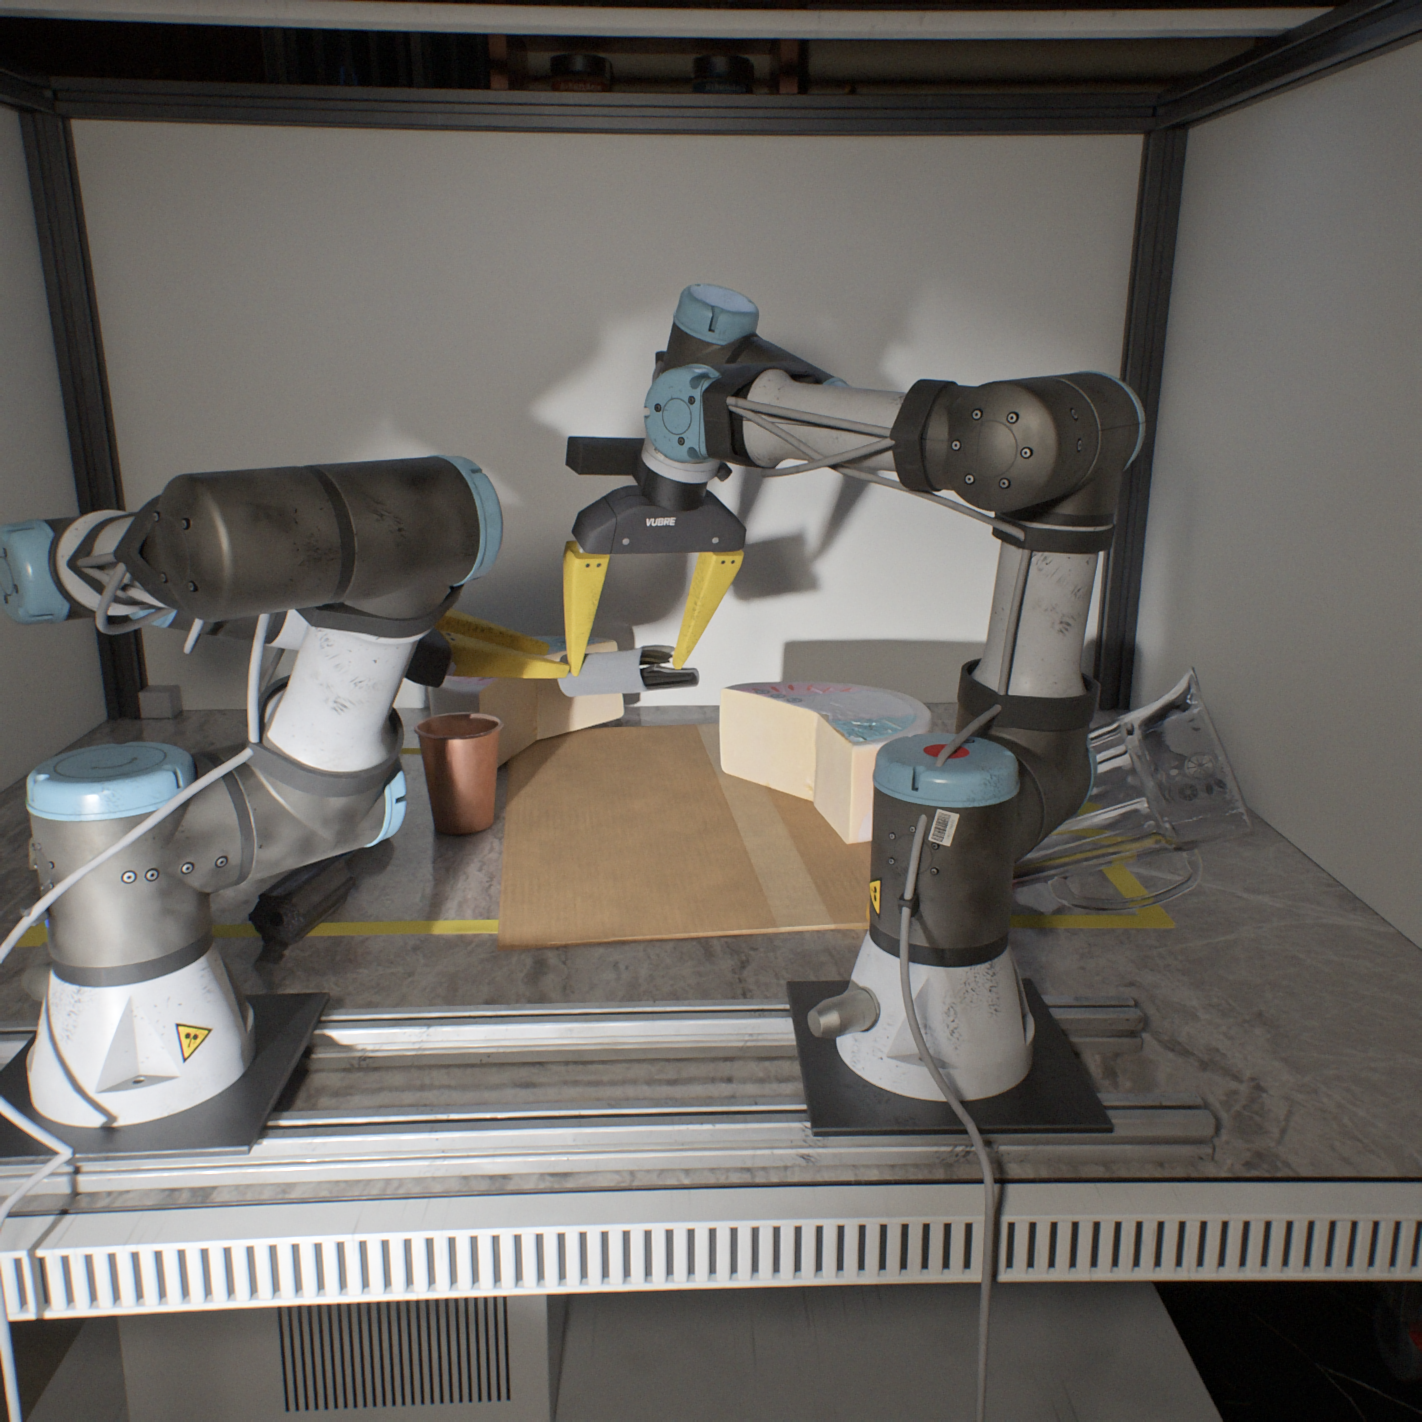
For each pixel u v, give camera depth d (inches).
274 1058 33.84
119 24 217.58
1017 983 33.71
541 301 64.03
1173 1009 39.24
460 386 64.95
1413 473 43.34
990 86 79.57
